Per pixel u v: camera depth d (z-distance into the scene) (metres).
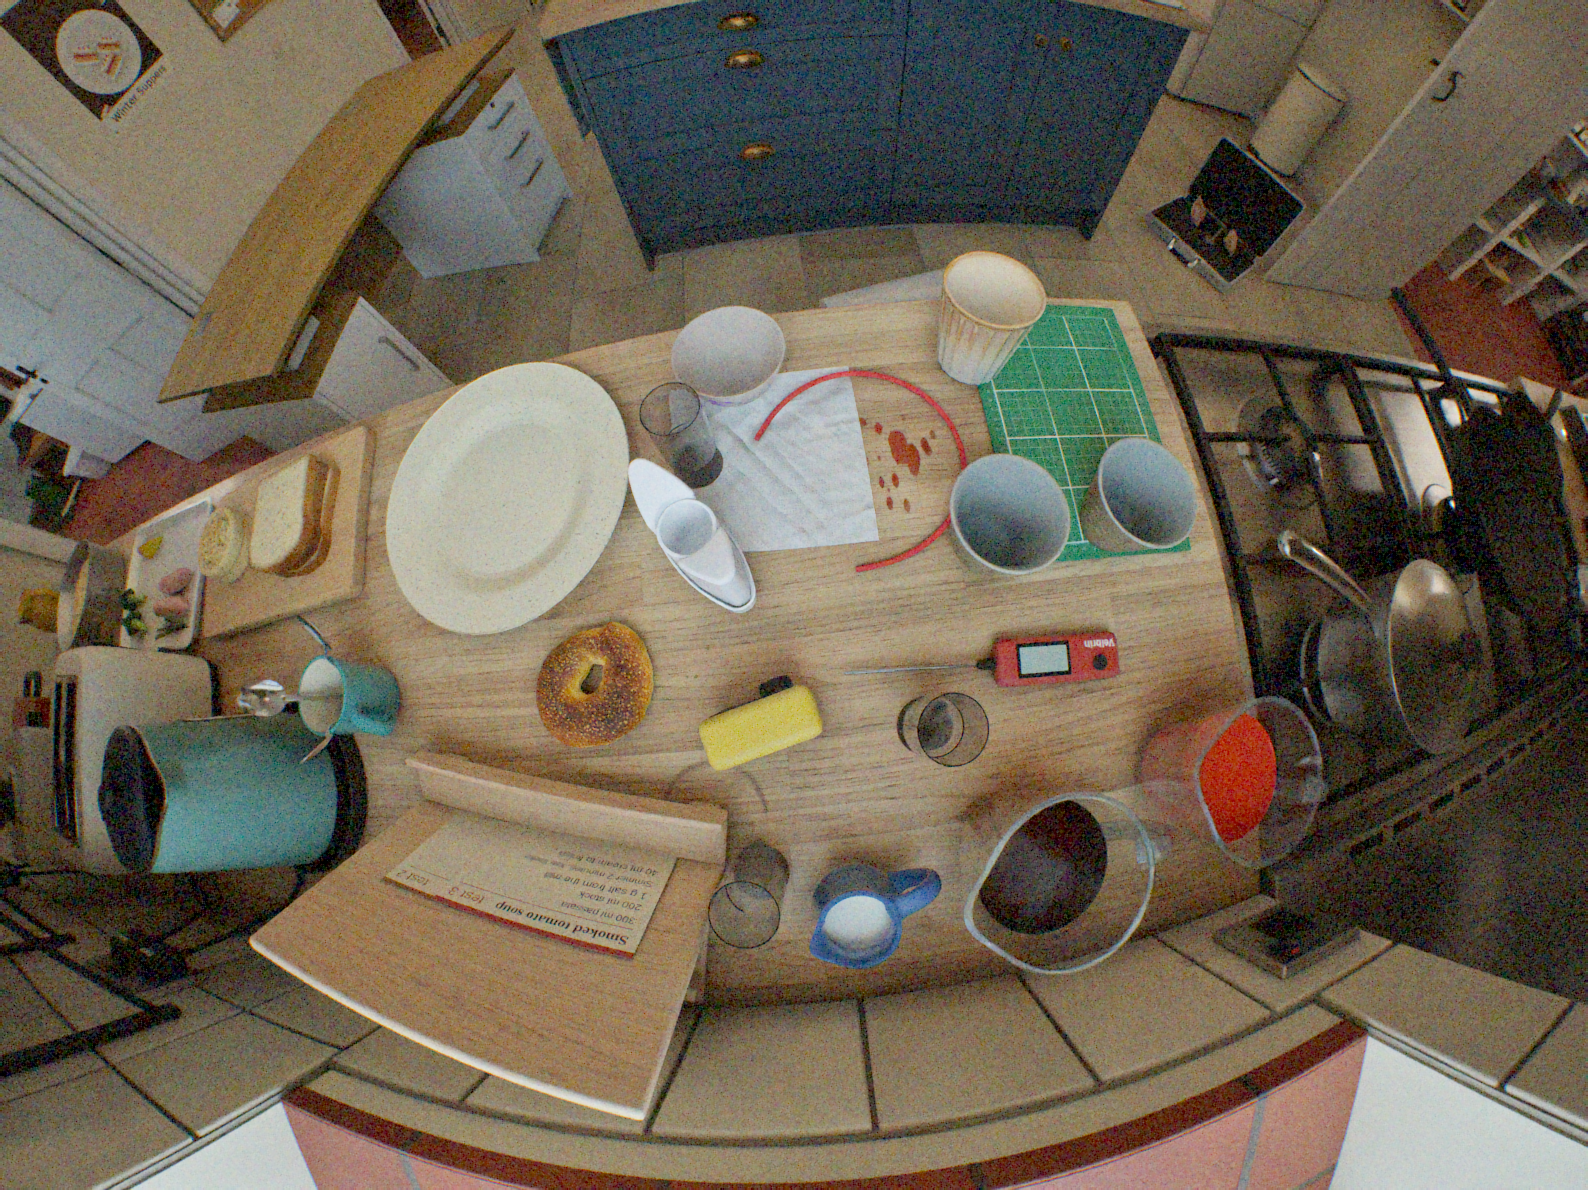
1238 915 0.328
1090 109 1.003
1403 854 0.291
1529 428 0.385
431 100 0.921
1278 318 1.427
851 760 0.404
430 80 0.959
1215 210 1.436
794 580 0.432
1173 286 1.470
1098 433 0.434
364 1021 0.292
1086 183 1.273
